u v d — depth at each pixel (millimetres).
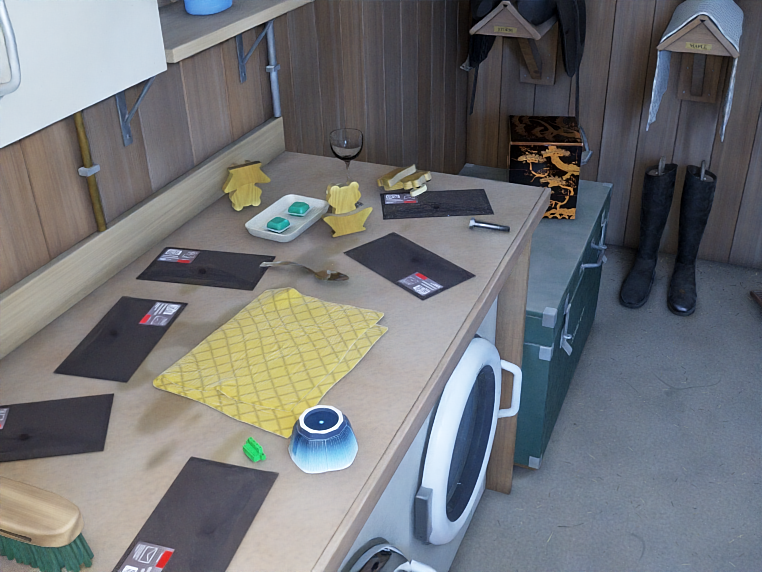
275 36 1880
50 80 979
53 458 1066
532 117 2473
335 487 1010
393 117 2645
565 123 2422
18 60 875
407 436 1105
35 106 965
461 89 3256
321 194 1758
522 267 1845
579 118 3204
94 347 1285
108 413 1144
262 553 923
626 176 3244
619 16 2954
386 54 2496
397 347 1264
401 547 1459
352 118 2357
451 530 1689
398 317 1336
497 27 2620
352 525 964
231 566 908
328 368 1204
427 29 2781
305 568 903
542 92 3212
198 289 1430
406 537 1478
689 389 2576
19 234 1278
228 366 1217
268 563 911
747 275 3170
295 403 1136
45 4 948
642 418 2464
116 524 965
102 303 1398
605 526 2103
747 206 3106
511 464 2153
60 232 1363
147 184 1553
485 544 2066
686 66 2915
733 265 3239
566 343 2201
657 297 3050
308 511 977
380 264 1488
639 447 2355
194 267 1498
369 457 1055
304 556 918
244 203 1696
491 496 2209
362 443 1078
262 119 1897
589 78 3111
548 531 2096
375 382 1190
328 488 1009
